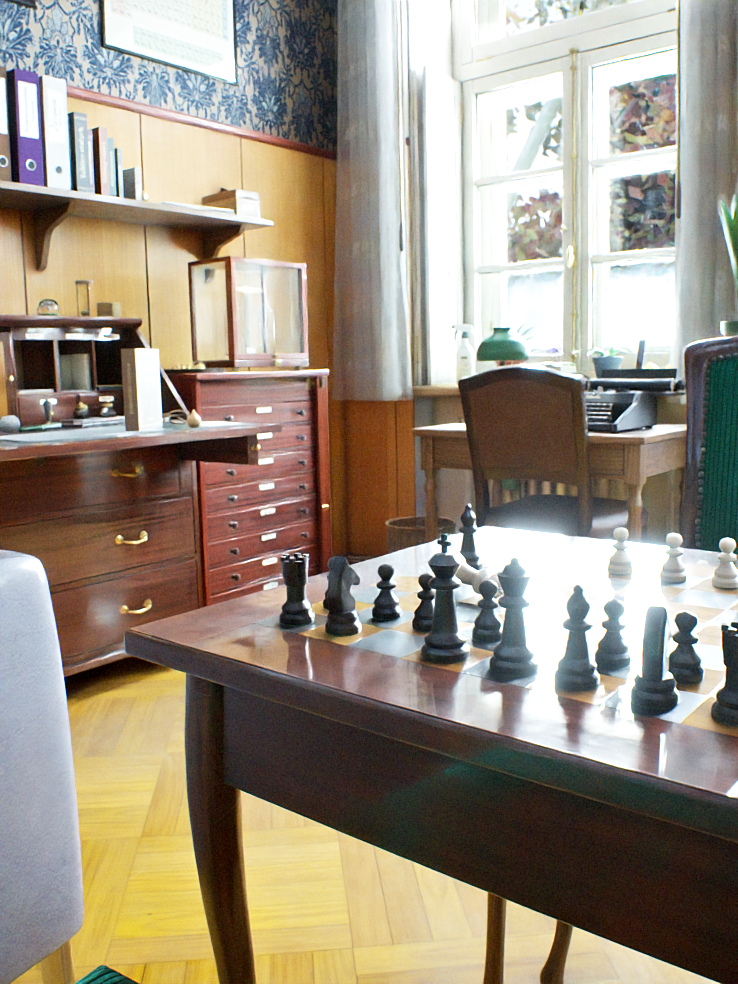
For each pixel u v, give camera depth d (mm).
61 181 2517
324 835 1696
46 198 2537
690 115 2687
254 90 3433
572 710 514
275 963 1320
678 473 3192
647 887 477
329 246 3816
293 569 695
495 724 497
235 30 3323
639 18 3221
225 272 2860
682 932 466
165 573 2615
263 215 3500
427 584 675
